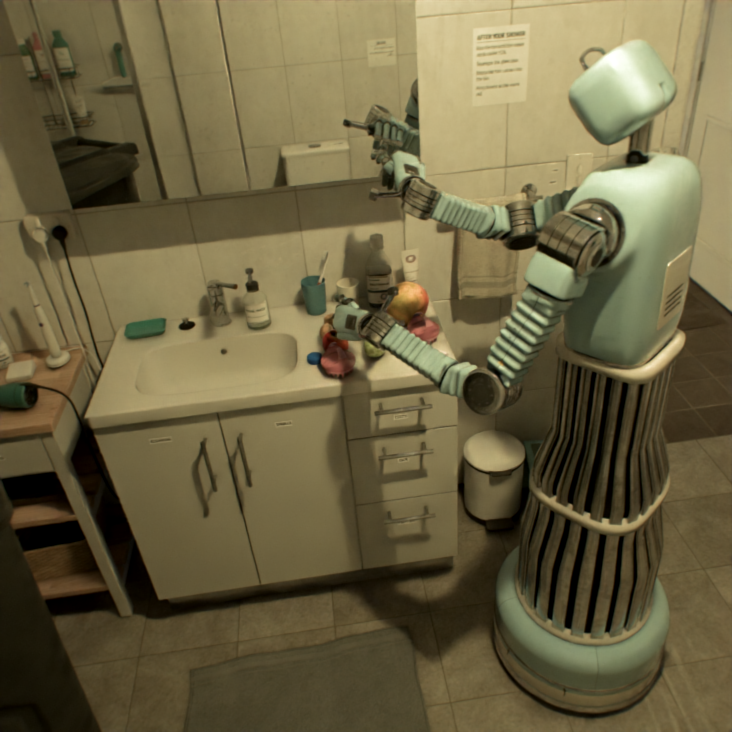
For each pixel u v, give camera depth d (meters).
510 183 1.947
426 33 1.701
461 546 2.325
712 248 3.572
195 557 1.981
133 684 1.979
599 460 1.488
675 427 2.769
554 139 1.893
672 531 2.319
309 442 1.800
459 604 2.132
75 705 1.442
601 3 1.716
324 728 1.824
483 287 2.016
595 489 1.486
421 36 1.703
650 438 1.470
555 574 1.673
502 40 1.731
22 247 1.864
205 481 1.827
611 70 1.088
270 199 1.881
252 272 1.871
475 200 1.882
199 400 1.676
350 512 1.963
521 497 2.499
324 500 1.923
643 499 1.499
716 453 2.625
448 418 1.818
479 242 1.937
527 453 2.393
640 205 1.144
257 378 1.973
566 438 1.509
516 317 1.221
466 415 2.399
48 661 1.347
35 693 1.343
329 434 1.794
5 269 1.891
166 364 1.934
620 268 1.199
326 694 1.905
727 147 3.337
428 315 1.953
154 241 1.903
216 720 1.862
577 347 1.361
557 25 1.731
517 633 1.787
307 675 1.957
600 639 1.707
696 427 2.760
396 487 1.932
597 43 1.767
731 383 2.990
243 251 1.954
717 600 2.081
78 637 2.124
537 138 1.885
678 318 1.369
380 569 2.214
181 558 1.976
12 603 1.243
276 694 1.914
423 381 1.722
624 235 1.165
